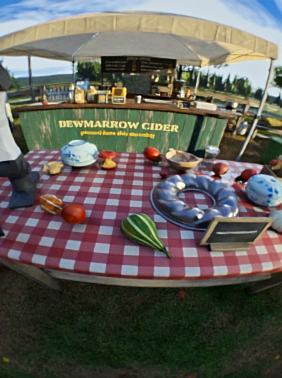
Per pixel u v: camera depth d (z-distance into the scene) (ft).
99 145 7.173
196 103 6.594
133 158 2.265
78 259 1.049
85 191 1.648
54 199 1.376
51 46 6.515
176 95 11.288
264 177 1.489
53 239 1.165
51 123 6.403
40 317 2.414
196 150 7.092
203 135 6.530
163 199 1.462
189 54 9.397
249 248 1.105
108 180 1.819
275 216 1.286
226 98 13.939
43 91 14.077
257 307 2.615
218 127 6.196
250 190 1.520
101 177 1.860
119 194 1.638
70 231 1.241
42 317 2.416
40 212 1.377
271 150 7.737
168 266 1.042
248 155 9.409
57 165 1.843
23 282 3.045
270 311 2.453
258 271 1.001
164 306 2.862
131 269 1.016
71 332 2.230
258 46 2.926
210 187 1.671
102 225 1.314
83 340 2.102
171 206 1.367
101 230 1.272
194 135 6.567
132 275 1.009
